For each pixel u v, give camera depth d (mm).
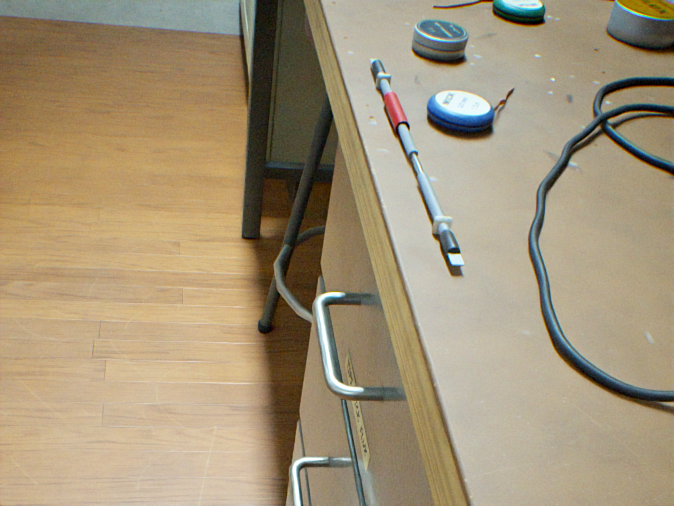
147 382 1463
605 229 442
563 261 416
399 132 483
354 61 558
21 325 1528
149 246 1748
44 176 1889
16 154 1940
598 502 305
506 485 305
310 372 788
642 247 434
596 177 483
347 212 611
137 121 2120
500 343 363
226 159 2039
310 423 787
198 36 2539
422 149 481
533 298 390
